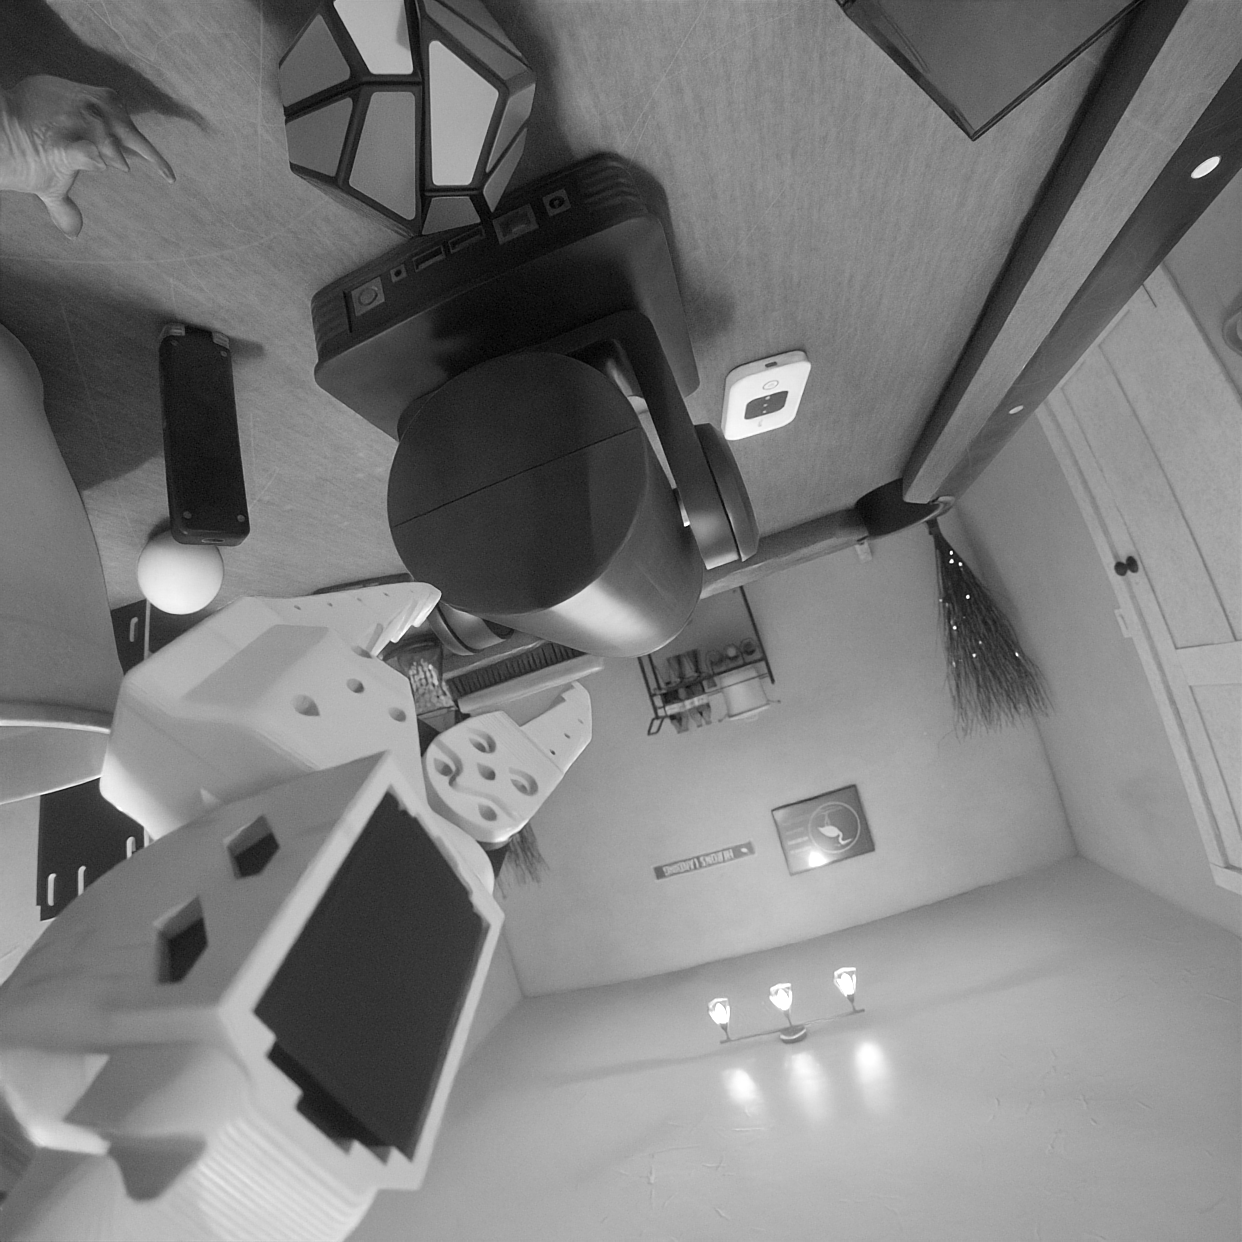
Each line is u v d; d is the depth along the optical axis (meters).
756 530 0.254
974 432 0.559
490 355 0.267
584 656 0.939
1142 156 0.233
